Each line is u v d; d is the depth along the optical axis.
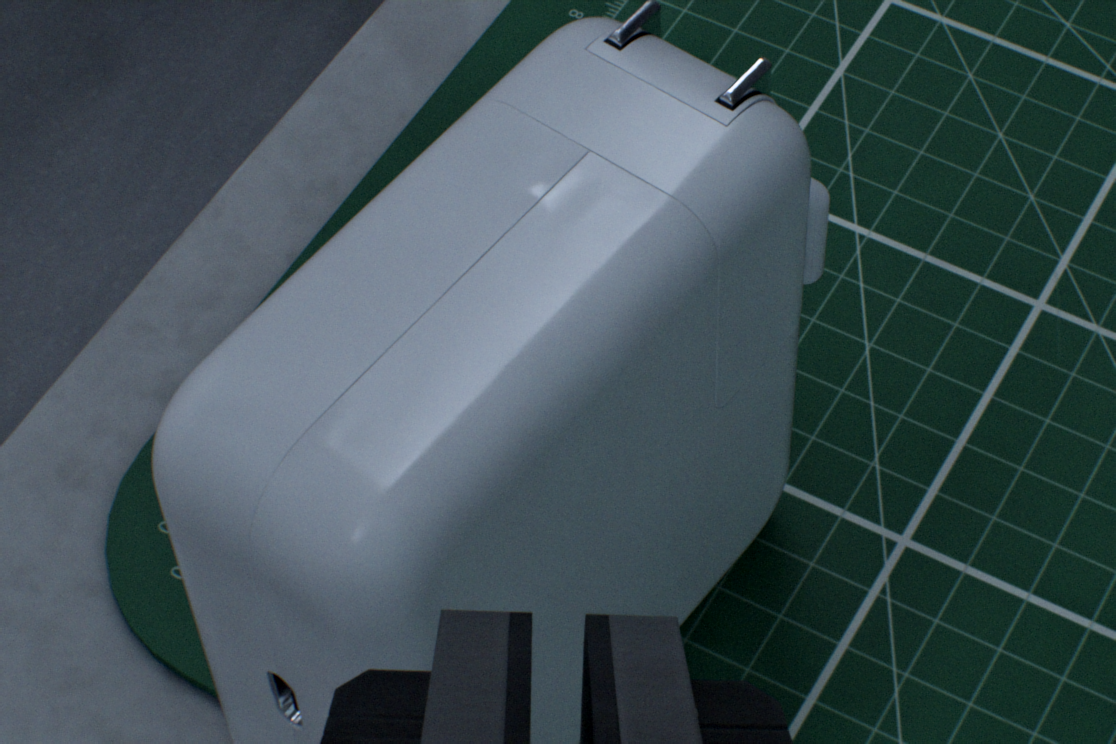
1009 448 0.361
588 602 0.300
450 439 0.258
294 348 0.265
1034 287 0.380
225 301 0.383
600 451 0.279
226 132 1.488
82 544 0.354
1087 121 0.402
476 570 0.266
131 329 0.379
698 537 0.323
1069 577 0.347
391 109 0.408
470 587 0.267
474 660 0.161
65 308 1.404
